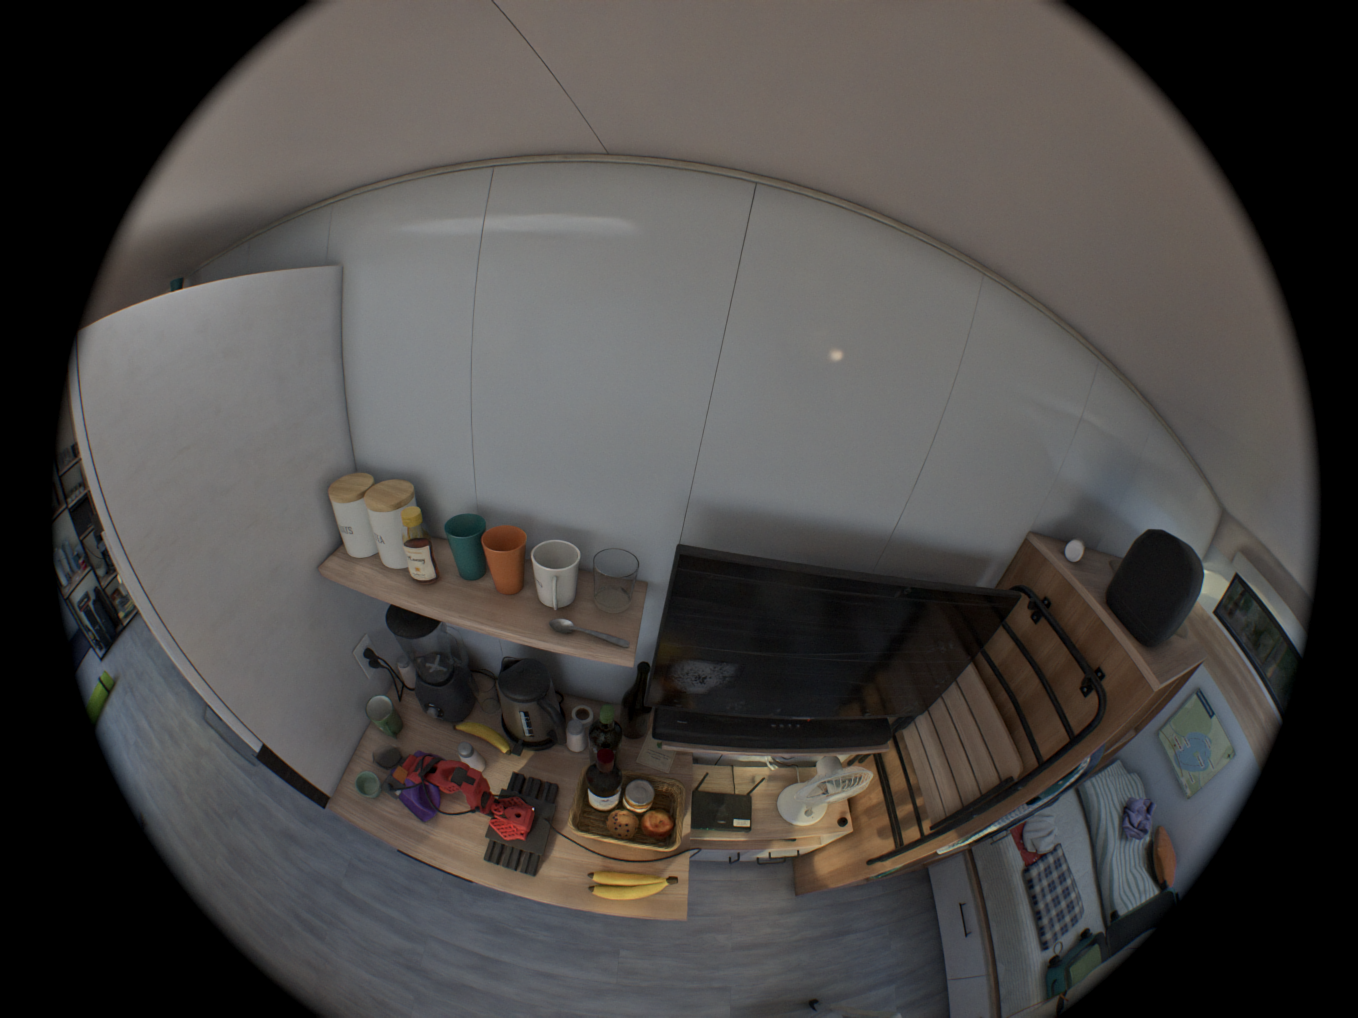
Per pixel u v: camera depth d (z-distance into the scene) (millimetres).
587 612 654
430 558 595
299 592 496
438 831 536
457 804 615
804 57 130
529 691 740
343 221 392
